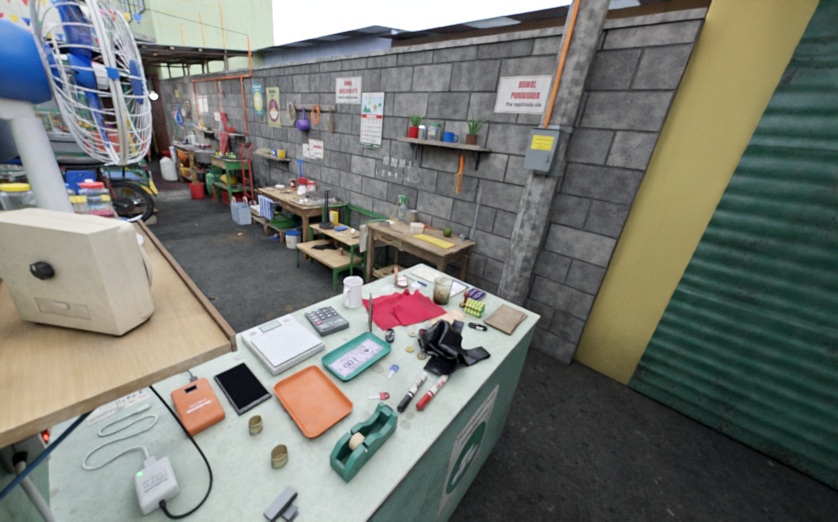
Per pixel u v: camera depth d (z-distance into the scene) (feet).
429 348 2.944
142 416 2.032
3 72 1.128
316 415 2.173
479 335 3.349
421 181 8.569
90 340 0.972
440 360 2.864
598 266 6.054
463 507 3.980
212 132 18.332
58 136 14.744
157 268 1.461
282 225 11.908
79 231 0.853
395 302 3.732
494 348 3.160
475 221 7.438
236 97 15.360
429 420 2.254
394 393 2.455
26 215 0.920
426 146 8.188
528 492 4.249
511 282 6.487
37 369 0.847
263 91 13.407
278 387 2.349
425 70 7.694
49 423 0.742
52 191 1.364
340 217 11.591
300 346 2.711
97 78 1.369
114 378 0.848
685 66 4.647
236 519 1.567
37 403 0.754
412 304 3.617
